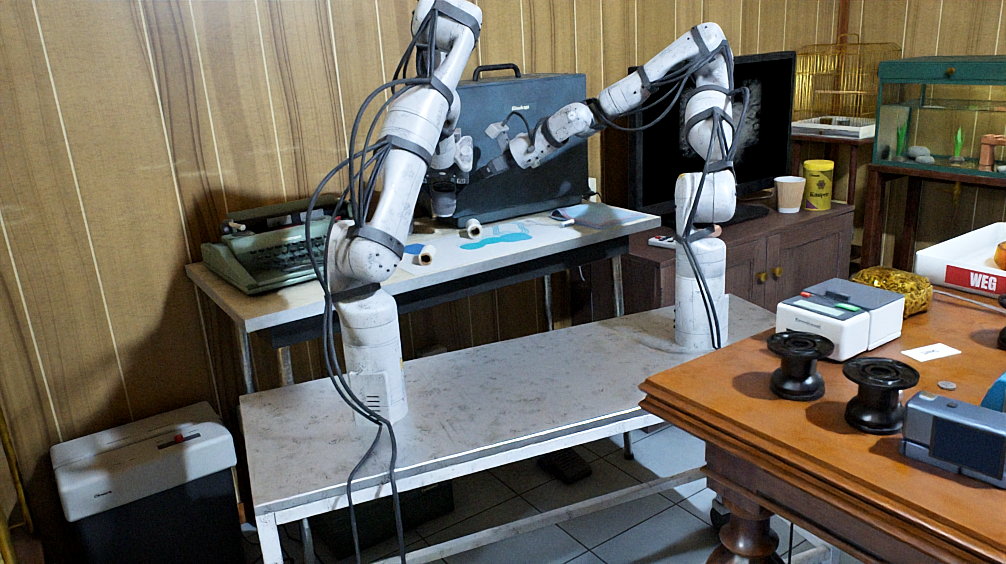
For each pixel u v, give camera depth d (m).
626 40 2.464
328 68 1.931
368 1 1.951
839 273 2.712
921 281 1.170
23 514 1.649
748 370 1.036
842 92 2.947
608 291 2.395
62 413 1.759
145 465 1.633
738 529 1.058
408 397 1.332
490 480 2.201
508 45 2.217
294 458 1.159
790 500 0.945
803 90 2.927
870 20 2.992
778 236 2.459
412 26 1.276
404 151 1.188
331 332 1.156
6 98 1.566
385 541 1.962
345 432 1.227
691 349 1.457
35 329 1.690
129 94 1.691
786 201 2.608
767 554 1.046
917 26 2.851
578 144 2.135
